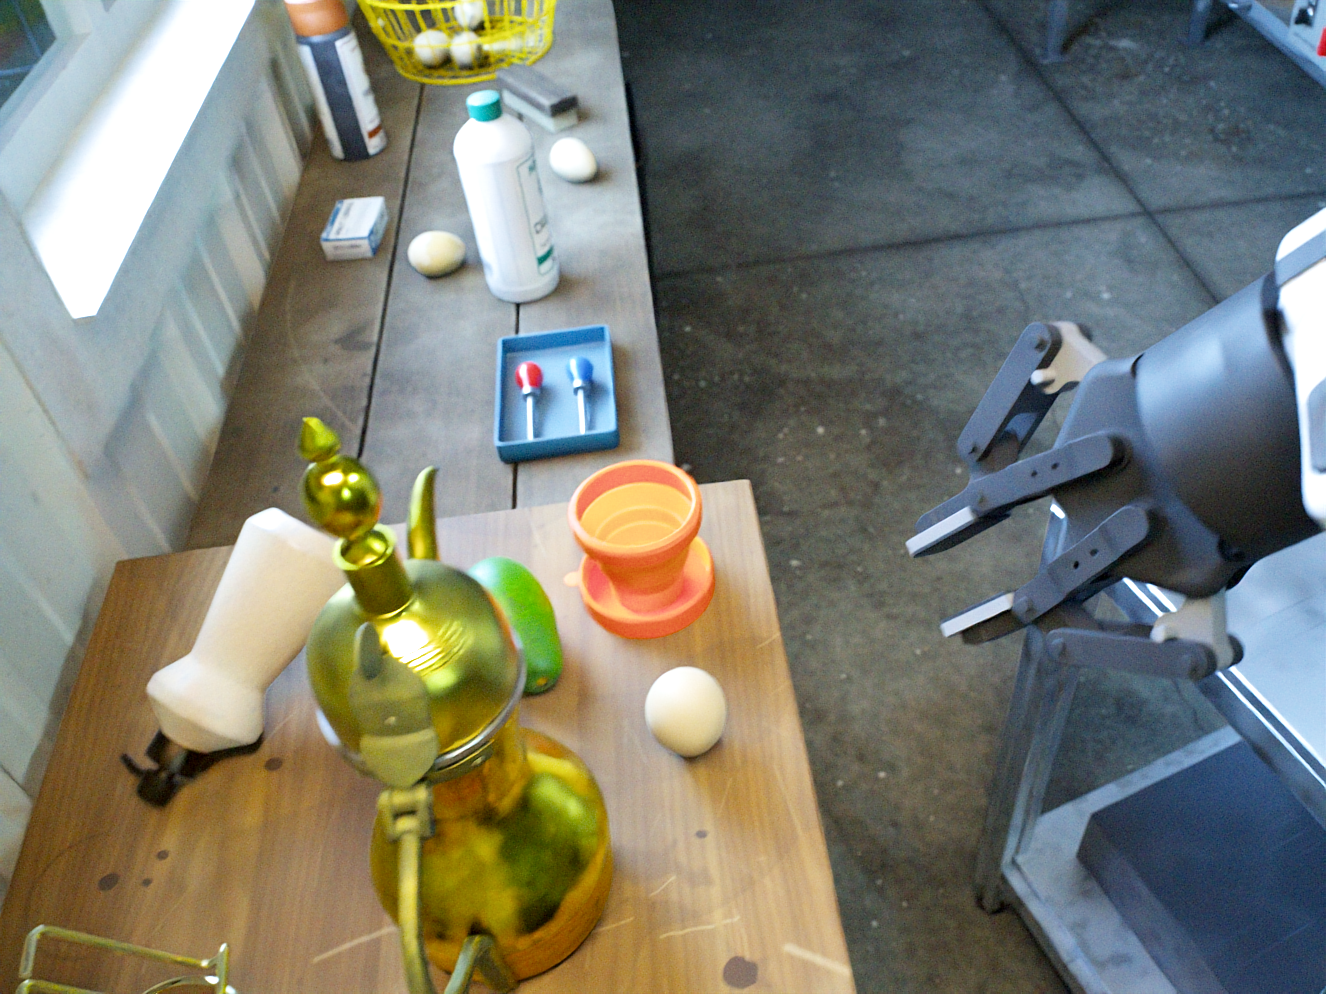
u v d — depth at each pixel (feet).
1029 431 1.353
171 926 1.868
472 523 2.503
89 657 2.319
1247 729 2.567
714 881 1.843
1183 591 1.147
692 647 2.194
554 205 3.946
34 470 2.350
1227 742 4.544
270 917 1.867
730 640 2.198
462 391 3.226
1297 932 3.635
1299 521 1.018
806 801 1.932
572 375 3.119
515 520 2.497
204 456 3.271
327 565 2.037
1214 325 1.037
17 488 2.297
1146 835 3.947
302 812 2.008
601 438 2.946
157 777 2.011
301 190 4.197
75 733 2.180
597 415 3.078
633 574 2.134
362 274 3.731
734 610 2.252
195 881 1.926
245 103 3.782
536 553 2.418
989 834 4.257
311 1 3.886
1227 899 3.746
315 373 3.353
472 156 3.179
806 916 1.787
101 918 1.888
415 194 4.094
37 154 2.976
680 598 2.278
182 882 1.927
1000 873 4.316
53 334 2.371
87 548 2.526
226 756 2.111
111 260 2.625
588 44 4.932
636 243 3.718
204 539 2.877
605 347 3.300
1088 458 1.186
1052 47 10.159
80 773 2.110
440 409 3.176
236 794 2.048
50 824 2.032
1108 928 4.047
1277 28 6.509
